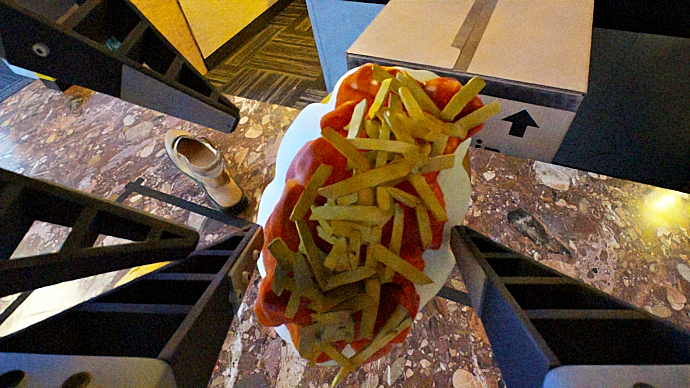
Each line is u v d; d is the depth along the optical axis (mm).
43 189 71
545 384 64
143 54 116
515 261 102
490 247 112
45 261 65
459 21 727
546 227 488
